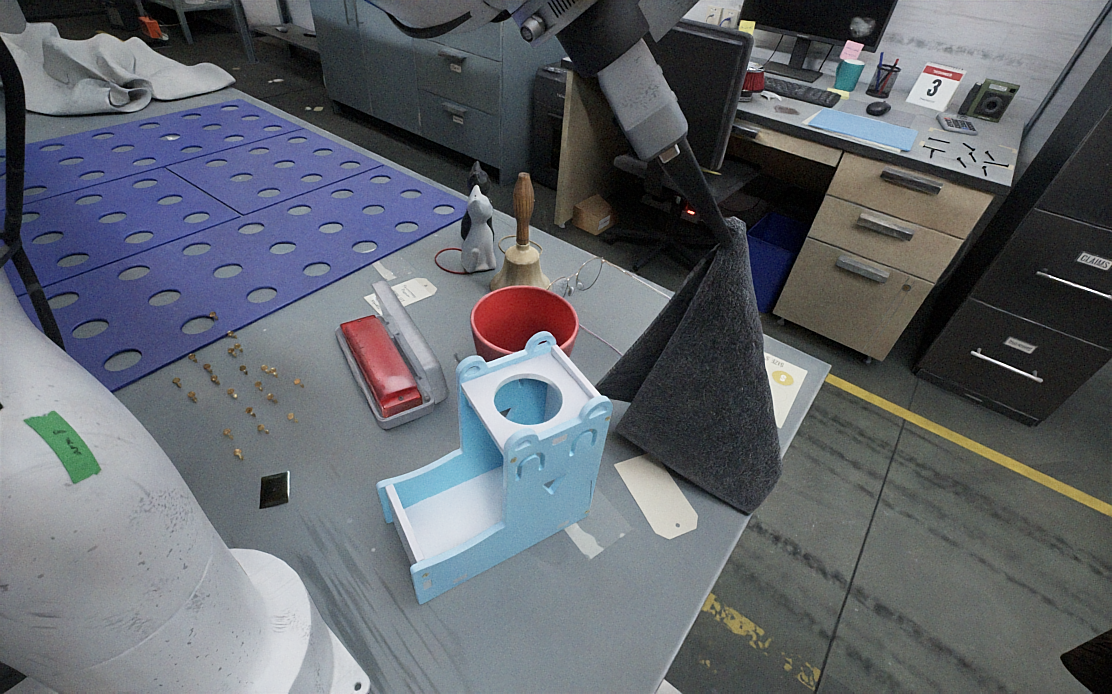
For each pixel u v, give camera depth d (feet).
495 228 2.709
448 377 1.898
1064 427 5.935
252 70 13.103
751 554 4.503
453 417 1.762
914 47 6.546
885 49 6.727
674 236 7.679
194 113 3.509
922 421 5.833
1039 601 4.387
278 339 1.977
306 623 1.031
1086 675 1.384
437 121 9.447
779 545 4.586
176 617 0.736
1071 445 5.737
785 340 6.719
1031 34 5.888
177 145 3.120
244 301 2.105
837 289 6.111
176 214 2.551
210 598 0.796
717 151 5.888
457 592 1.339
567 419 1.206
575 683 1.208
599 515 1.532
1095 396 6.371
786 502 4.918
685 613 1.344
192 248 2.372
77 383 0.633
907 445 5.556
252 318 2.034
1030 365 5.591
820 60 7.207
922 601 4.310
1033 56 5.962
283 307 2.112
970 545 4.729
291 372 1.857
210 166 2.981
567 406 1.236
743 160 7.121
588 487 1.407
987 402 6.031
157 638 0.721
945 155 5.113
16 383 0.577
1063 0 5.624
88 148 3.003
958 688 3.845
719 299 1.297
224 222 2.541
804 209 7.952
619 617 1.324
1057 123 6.109
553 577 1.387
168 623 0.727
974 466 5.413
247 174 2.935
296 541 1.406
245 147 3.171
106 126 3.274
